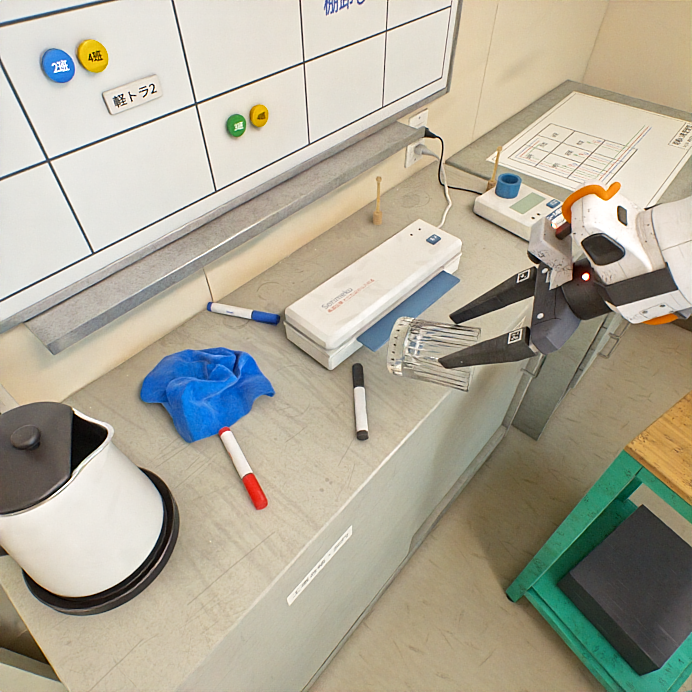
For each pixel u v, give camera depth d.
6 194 0.554
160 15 0.583
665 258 0.371
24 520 0.438
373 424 0.737
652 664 1.078
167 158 0.683
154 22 0.582
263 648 0.730
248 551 0.613
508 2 1.170
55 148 0.569
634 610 1.139
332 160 0.927
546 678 1.260
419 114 1.109
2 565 0.601
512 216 1.028
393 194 1.161
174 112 0.657
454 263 0.941
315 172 0.898
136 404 0.760
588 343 1.341
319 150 0.908
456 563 1.448
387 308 0.845
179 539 0.623
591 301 0.432
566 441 1.723
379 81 0.939
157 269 0.714
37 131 0.546
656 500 1.579
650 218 0.387
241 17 0.662
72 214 0.622
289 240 0.995
